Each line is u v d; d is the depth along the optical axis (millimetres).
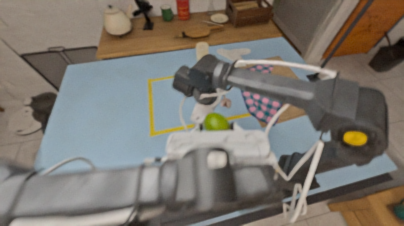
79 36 1419
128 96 854
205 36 1217
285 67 990
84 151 686
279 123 775
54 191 158
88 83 902
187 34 1199
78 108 808
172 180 154
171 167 163
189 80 377
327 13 1849
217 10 1483
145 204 157
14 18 1224
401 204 929
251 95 861
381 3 1813
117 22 1141
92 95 855
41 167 647
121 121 769
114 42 1192
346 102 228
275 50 1089
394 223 919
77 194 157
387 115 238
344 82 252
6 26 1245
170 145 301
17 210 149
